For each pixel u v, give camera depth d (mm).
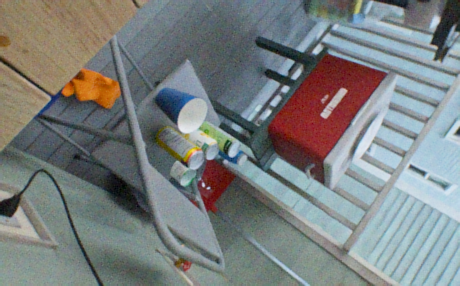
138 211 1544
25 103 267
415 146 1551
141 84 1272
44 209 742
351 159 1485
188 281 1066
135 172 861
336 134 1281
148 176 579
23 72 254
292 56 1586
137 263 895
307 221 1617
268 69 1952
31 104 271
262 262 1608
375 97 1301
